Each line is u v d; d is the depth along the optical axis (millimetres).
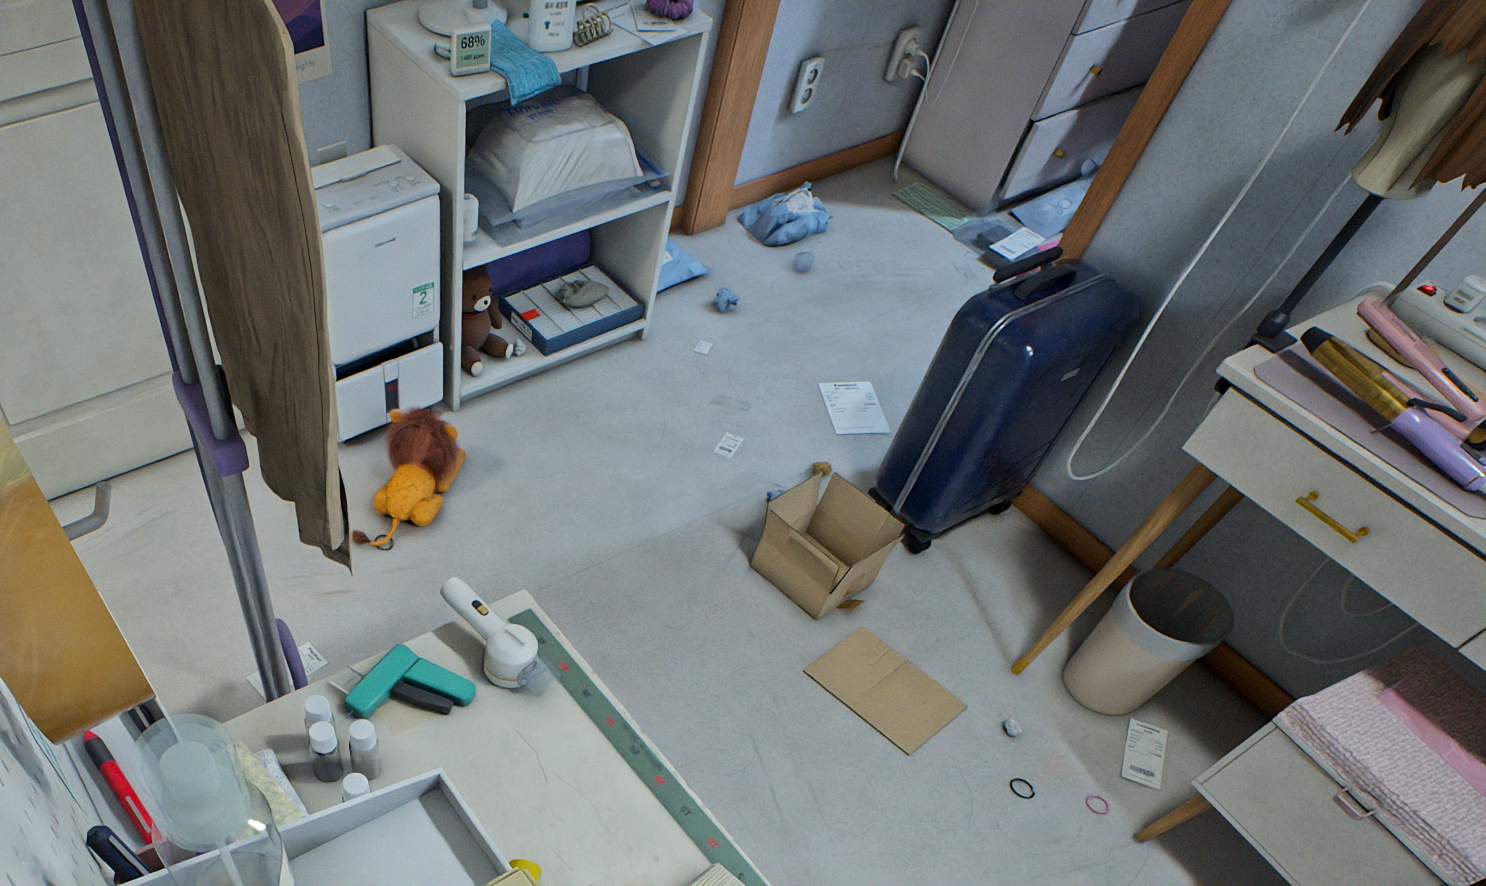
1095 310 1881
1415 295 1520
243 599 1435
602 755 1134
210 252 1077
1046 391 1956
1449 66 1171
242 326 1074
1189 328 1904
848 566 2280
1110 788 2011
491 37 1963
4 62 1647
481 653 1202
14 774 363
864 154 3083
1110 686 2031
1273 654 2044
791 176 2998
